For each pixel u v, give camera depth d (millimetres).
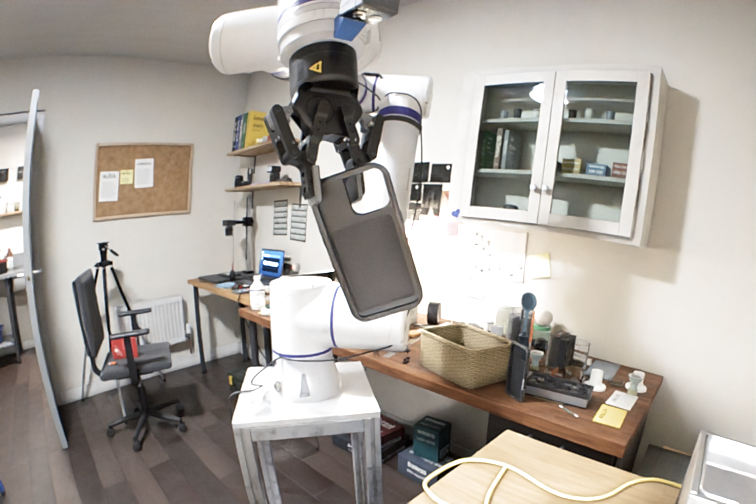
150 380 2394
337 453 2035
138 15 1040
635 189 1218
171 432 1873
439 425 1912
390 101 869
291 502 1609
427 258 1927
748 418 1391
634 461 1607
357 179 375
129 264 2083
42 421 1539
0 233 1799
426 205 1851
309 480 1780
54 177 1353
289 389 902
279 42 296
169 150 2058
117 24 1024
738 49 1041
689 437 1526
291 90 315
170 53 1628
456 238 1820
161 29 1284
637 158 1185
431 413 2166
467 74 1391
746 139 1144
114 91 1489
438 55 1606
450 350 1182
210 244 2653
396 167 890
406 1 1555
